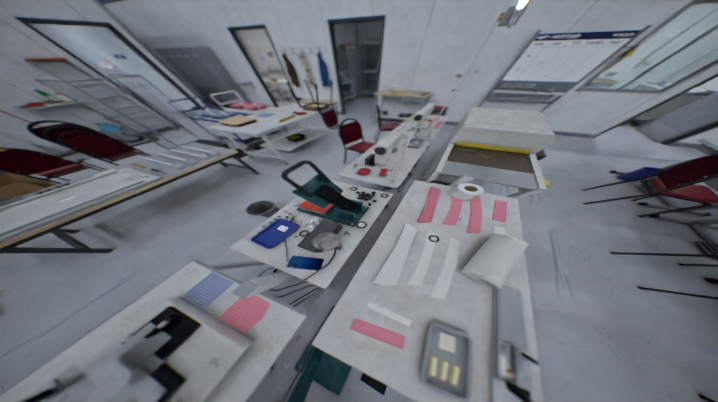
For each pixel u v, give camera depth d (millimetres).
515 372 446
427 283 639
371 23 4442
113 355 474
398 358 485
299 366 909
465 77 2840
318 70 3545
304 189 546
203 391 427
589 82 2454
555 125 3114
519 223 850
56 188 1401
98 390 425
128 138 3176
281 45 3293
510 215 891
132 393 415
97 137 1822
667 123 2957
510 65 2461
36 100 2448
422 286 631
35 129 1554
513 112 1496
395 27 2515
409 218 886
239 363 494
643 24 1850
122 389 420
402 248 741
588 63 2199
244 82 4333
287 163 2543
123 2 3468
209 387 432
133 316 587
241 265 977
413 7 2266
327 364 915
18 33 2137
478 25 2236
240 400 441
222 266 841
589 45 2056
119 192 1315
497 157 1268
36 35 2225
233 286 657
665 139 2847
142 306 610
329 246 500
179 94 3734
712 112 2523
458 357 482
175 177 1547
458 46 2497
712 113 2516
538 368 466
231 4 2898
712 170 1187
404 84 3265
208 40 3683
